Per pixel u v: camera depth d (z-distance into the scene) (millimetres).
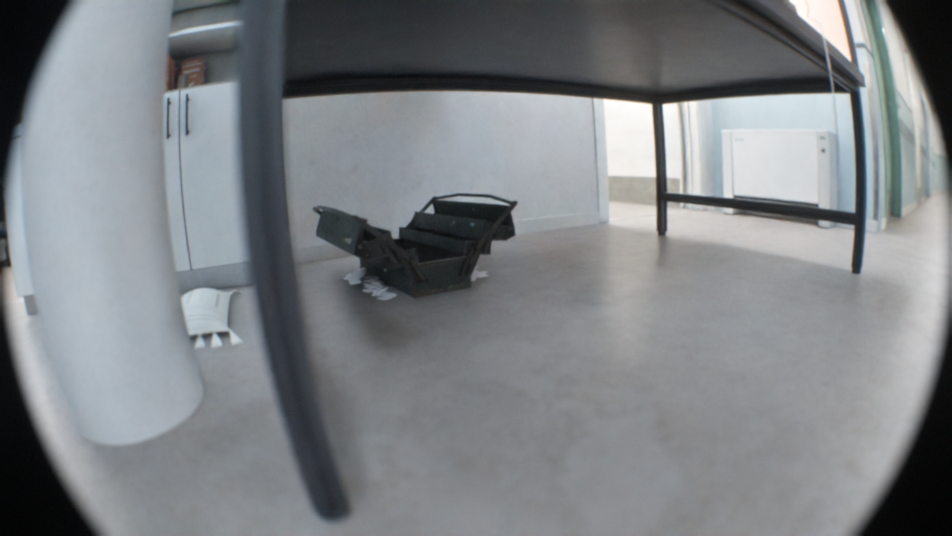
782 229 2114
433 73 1441
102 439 459
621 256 1716
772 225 2269
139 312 530
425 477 509
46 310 410
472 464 535
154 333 558
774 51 928
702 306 1056
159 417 541
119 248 495
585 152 2543
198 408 643
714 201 1784
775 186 2404
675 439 532
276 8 321
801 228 2113
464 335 1008
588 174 2573
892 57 2260
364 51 1065
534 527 407
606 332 961
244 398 700
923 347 529
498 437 597
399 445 584
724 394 622
